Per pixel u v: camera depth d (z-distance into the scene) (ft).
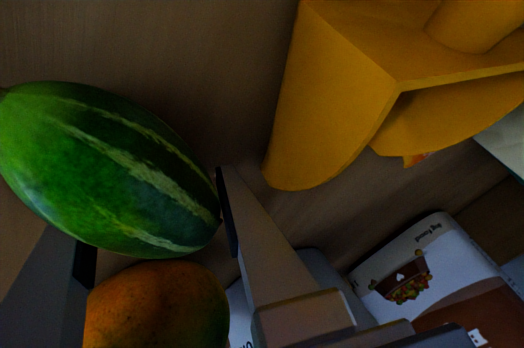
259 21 0.274
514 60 0.222
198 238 0.291
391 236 1.197
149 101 0.287
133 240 0.231
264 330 0.230
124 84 0.264
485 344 0.935
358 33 0.213
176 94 0.294
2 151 0.174
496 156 0.714
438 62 0.200
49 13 0.204
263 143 0.411
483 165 1.011
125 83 0.264
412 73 0.183
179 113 0.313
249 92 0.332
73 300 0.251
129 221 0.214
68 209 0.192
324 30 0.222
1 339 0.217
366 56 0.190
